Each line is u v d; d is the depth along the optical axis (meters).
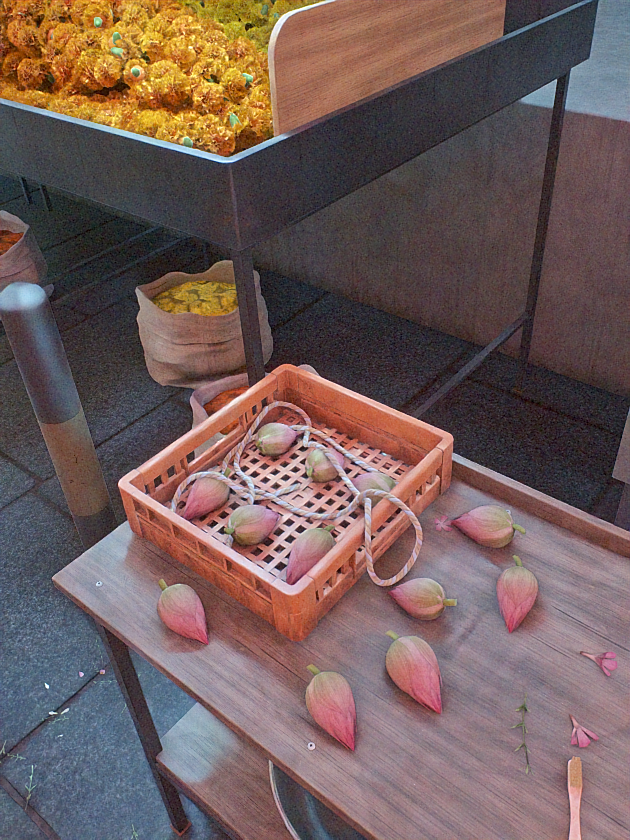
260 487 1.055
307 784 0.745
